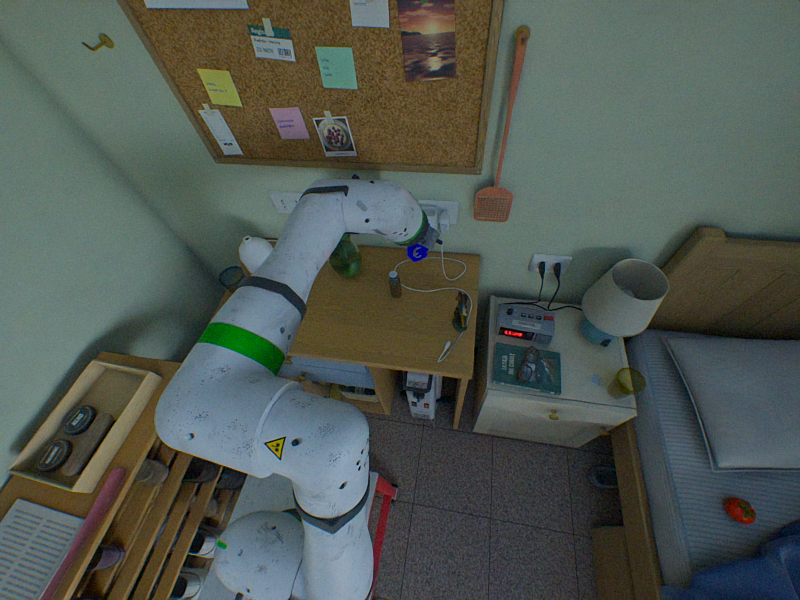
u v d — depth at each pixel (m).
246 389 0.432
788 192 0.775
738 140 0.702
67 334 0.977
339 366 1.065
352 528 0.484
